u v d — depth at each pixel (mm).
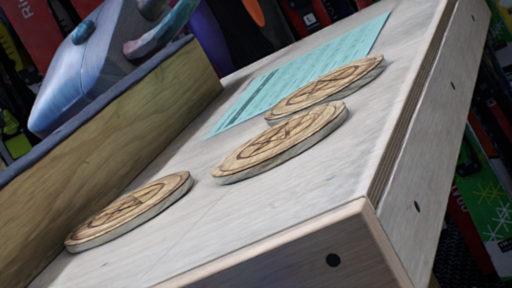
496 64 2821
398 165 636
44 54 2197
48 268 785
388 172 613
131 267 664
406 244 586
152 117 1023
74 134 894
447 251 2986
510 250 2109
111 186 911
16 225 779
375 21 1085
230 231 625
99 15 1286
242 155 763
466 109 872
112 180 916
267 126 868
